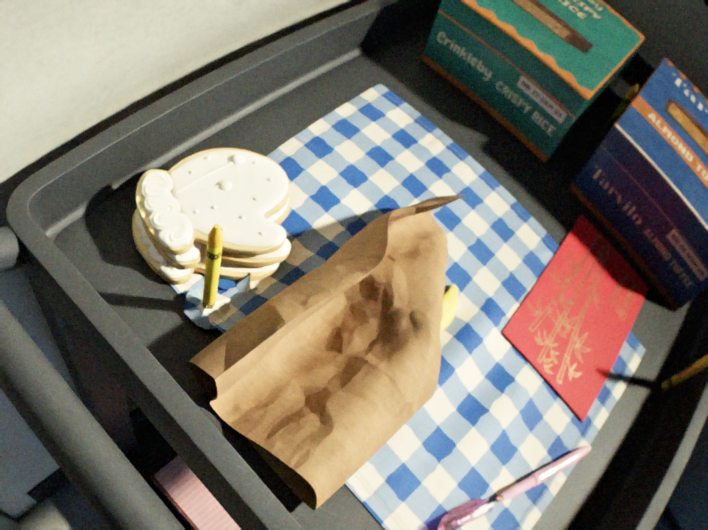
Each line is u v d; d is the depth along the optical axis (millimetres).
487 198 402
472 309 369
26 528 1109
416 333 330
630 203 351
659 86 344
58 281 340
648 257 362
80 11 326
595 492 322
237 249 359
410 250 374
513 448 337
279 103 440
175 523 270
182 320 378
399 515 329
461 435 340
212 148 425
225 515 854
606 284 372
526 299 369
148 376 318
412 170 412
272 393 355
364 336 351
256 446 347
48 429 284
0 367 297
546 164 416
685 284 336
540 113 384
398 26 469
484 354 358
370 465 340
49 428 284
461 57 416
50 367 300
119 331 328
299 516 333
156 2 357
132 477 276
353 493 336
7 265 355
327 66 453
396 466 339
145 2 351
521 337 360
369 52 462
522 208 399
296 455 314
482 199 402
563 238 389
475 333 360
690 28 375
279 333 317
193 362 331
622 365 350
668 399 339
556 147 393
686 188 302
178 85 450
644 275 376
